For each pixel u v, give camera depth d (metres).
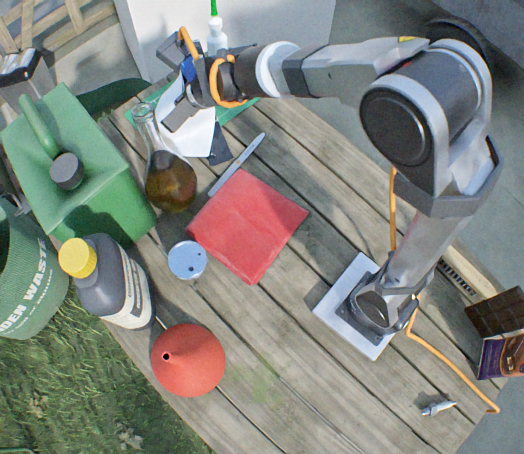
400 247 0.331
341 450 0.477
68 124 0.480
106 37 1.937
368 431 0.490
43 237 1.156
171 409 1.147
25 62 1.358
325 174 0.673
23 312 1.028
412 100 0.183
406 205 0.653
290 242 0.617
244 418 0.498
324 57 0.262
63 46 1.922
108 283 0.389
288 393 0.516
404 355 0.543
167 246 0.608
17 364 1.150
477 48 1.483
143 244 0.608
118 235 0.547
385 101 0.199
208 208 0.606
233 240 0.607
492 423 1.113
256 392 0.516
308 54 0.281
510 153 1.665
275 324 0.561
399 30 2.027
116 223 0.520
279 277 0.593
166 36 1.239
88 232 0.479
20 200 1.458
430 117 0.182
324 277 0.595
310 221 0.634
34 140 0.468
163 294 0.574
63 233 0.438
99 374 1.179
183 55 0.443
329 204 0.648
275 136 0.705
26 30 1.490
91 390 1.123
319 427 0.494
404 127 0.201
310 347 0.547
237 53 0.373
